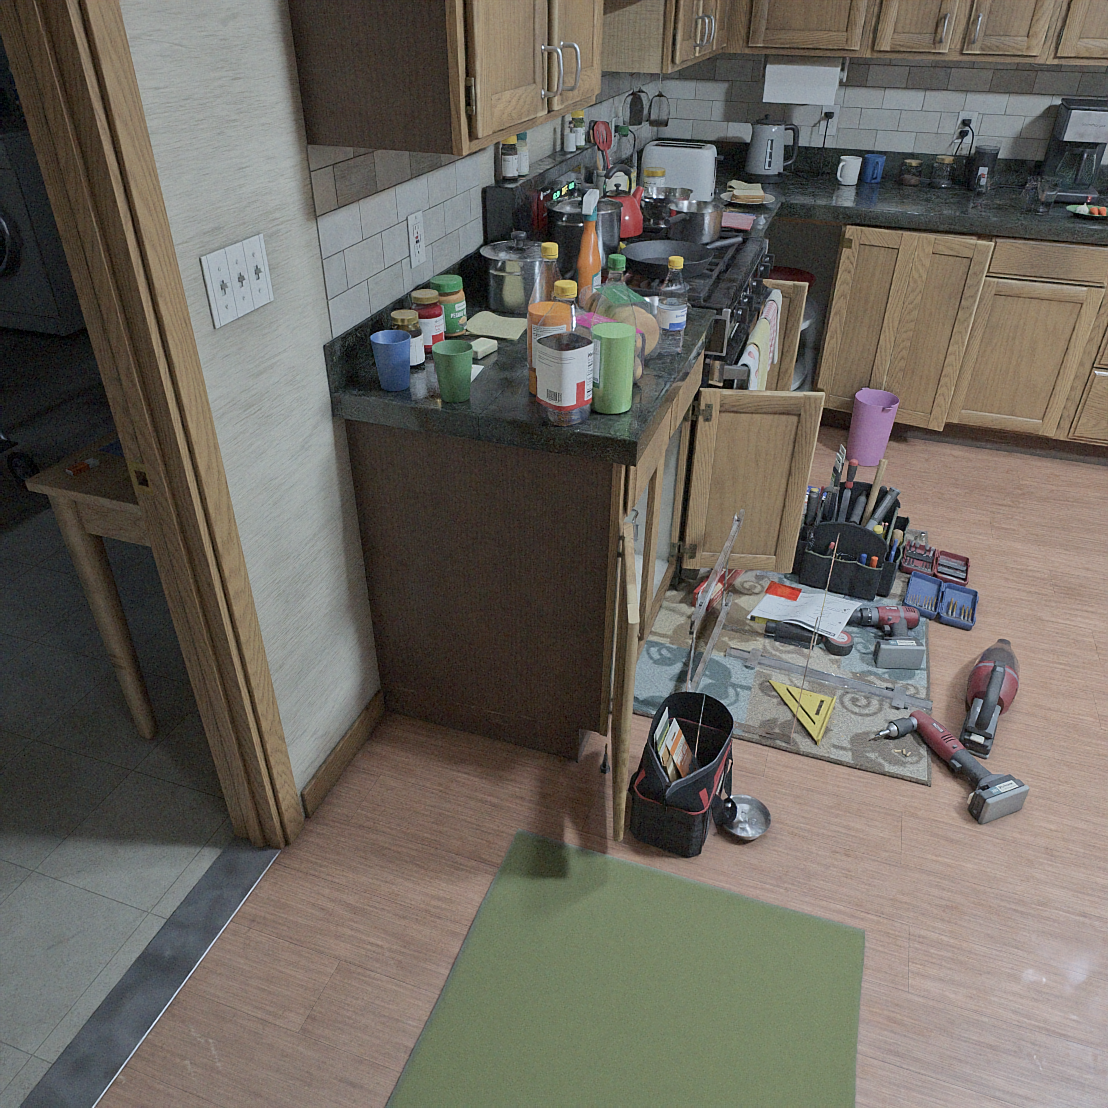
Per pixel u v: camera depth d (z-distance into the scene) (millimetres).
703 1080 1554
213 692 1704
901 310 3319
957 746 2154
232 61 1355
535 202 2423
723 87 3736
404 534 1979
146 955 1741
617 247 2437
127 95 1167
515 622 2008
